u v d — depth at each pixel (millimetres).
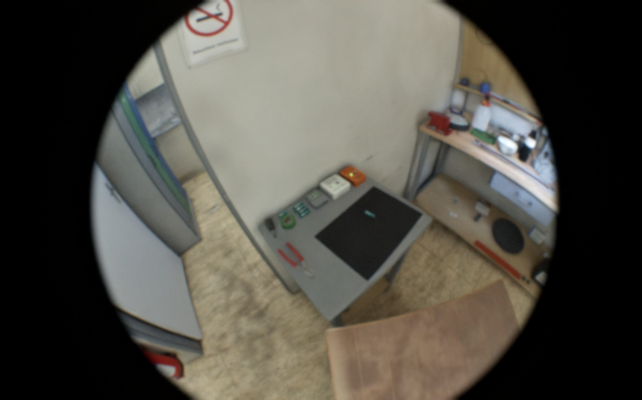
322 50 541
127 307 599
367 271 609
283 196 805
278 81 523
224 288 1455
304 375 983
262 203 751
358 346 432
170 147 2155
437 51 917
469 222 1433
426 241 1574
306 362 1045
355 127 855
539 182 685
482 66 988
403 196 1777
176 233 1579
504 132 1109
